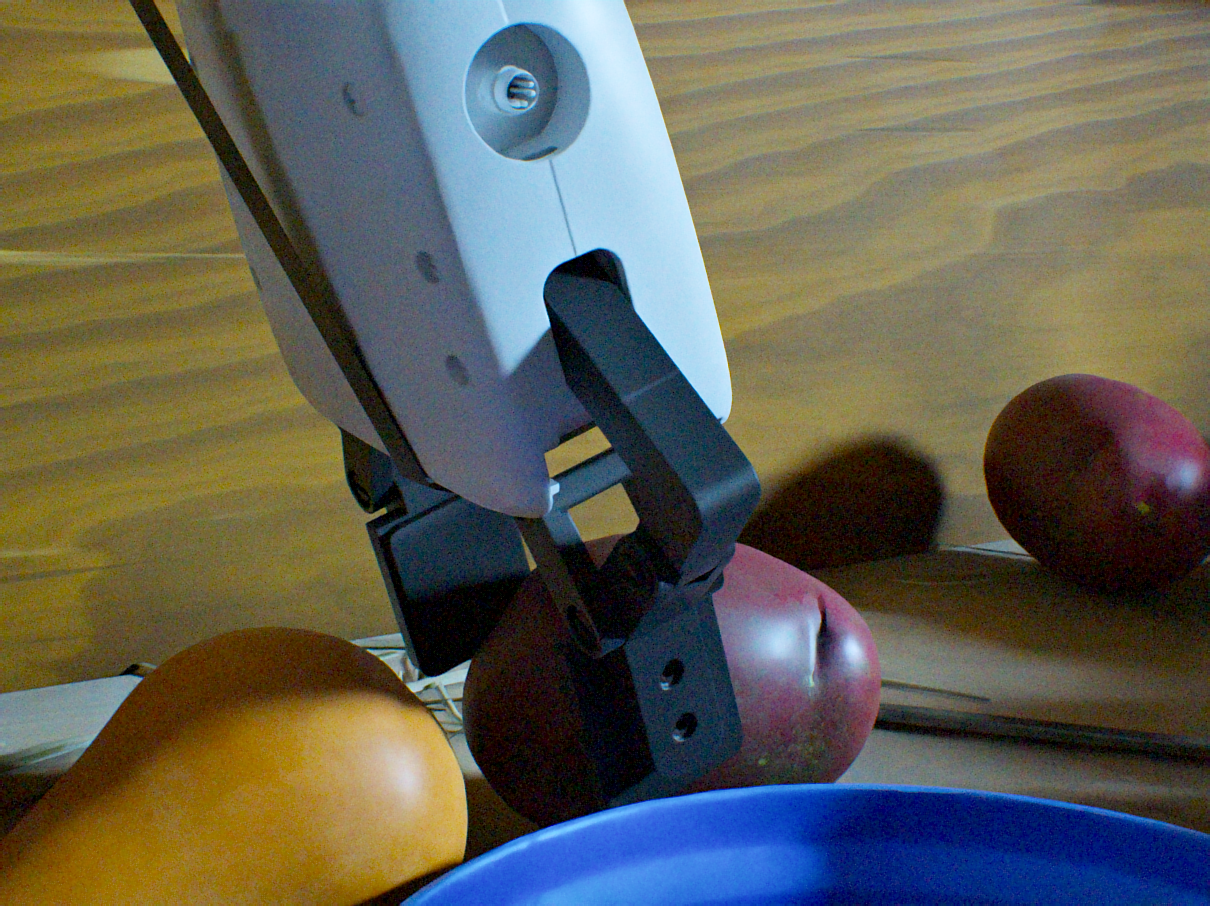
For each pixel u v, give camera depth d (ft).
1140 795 1.372
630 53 0.919
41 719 1.491
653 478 0.910
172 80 1.532
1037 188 2.072
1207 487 1.788
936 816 1.081
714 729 1.075
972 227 2.032
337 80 0.888
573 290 0.930
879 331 1.991
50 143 1.490
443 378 0.946
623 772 1.074
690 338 0.971
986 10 1.982
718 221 1.851
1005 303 2.081
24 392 1.519
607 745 1.061
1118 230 2.153
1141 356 2.216
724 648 1.135
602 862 1.039
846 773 1.406
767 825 1.080
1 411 1.512
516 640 1.155
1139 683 1.633
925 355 2.033
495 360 0.913
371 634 1.735
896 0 1.915
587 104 0.903
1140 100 2.130
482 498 0.990
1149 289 2.200
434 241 0.891
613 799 1.076
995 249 2.057
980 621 1.814
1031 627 1.797
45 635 1.569
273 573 1.669
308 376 1.143
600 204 0.918
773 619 1.162
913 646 1.729
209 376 1.600
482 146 0.879
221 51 0.983
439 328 0.923
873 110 1.927
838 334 1.962
